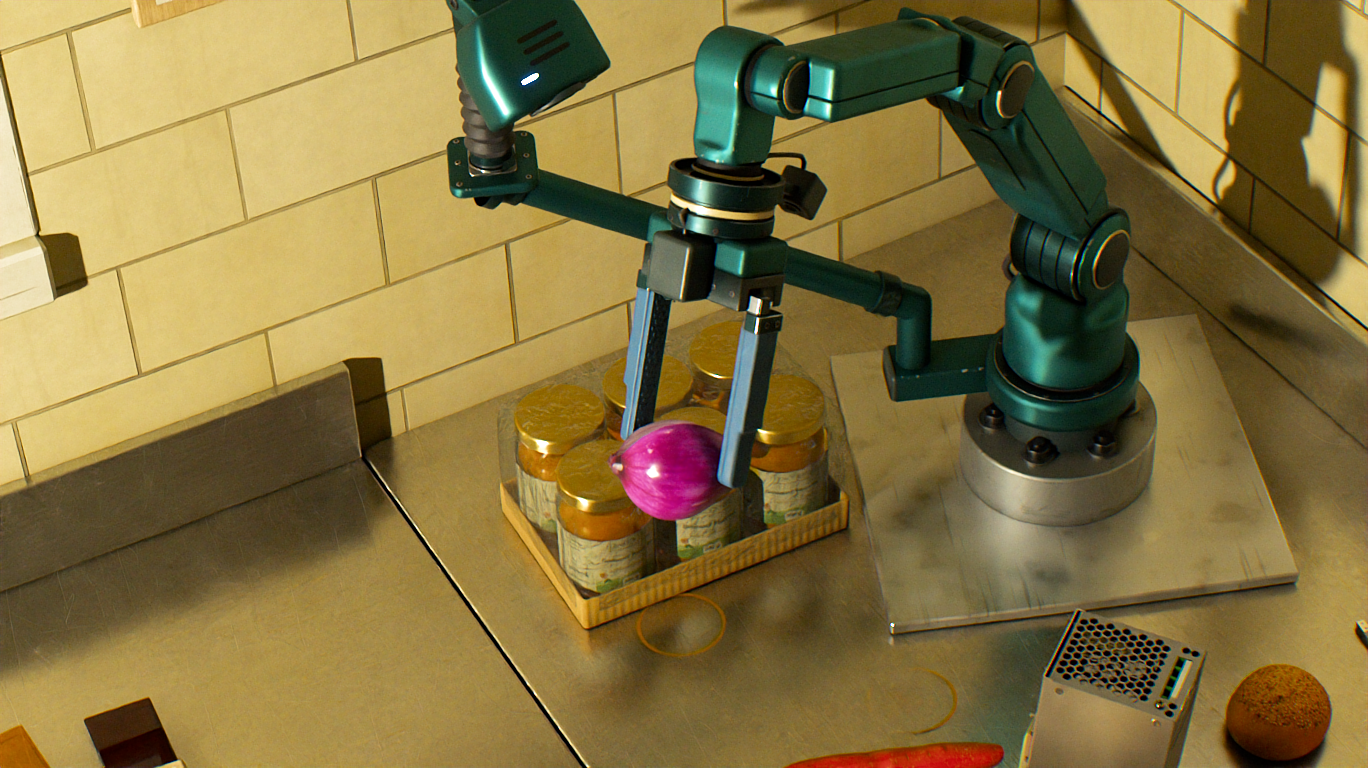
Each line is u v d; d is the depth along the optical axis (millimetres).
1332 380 1846
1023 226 1752
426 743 1775
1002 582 1782
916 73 1510
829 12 2001
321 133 1889
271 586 1931
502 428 2034
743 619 1817
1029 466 1809
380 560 1935
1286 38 1806
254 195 1895
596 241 2030
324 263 1948
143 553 1985
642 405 1588
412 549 1939
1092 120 2079
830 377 2014
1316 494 1801
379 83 1885
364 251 1955
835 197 2099
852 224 2121
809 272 1802
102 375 1927
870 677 1747
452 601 1886
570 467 1823
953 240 2126
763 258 1502
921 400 1956
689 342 2080
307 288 1953
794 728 1723
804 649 1782
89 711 1855
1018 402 1796
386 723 1797
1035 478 1799
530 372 2073
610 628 1834
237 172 1880
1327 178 1807
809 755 1700
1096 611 1754
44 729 1847
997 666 1732
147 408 1957
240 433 1977
